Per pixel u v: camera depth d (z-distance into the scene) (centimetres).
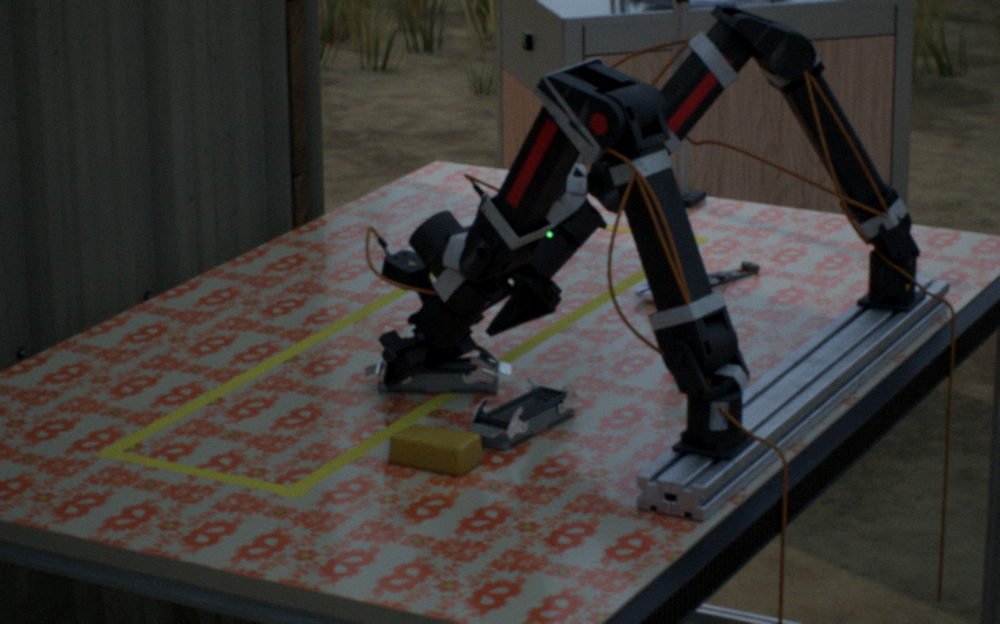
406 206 397.4
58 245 372.6
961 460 535.5
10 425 311.2
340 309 351.3
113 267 390.5
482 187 406.9
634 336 339.7
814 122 326.2
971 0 967.8
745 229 384.3
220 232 414.3
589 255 373.0
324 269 368.1
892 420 321.0
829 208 542.6
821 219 388.8
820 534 500.7
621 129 284.3
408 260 315.8
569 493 289.9
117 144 386.2
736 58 321.1
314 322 346.3
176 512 285.8
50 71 365.1
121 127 386.4
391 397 319.2
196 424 311.1
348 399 318.7
